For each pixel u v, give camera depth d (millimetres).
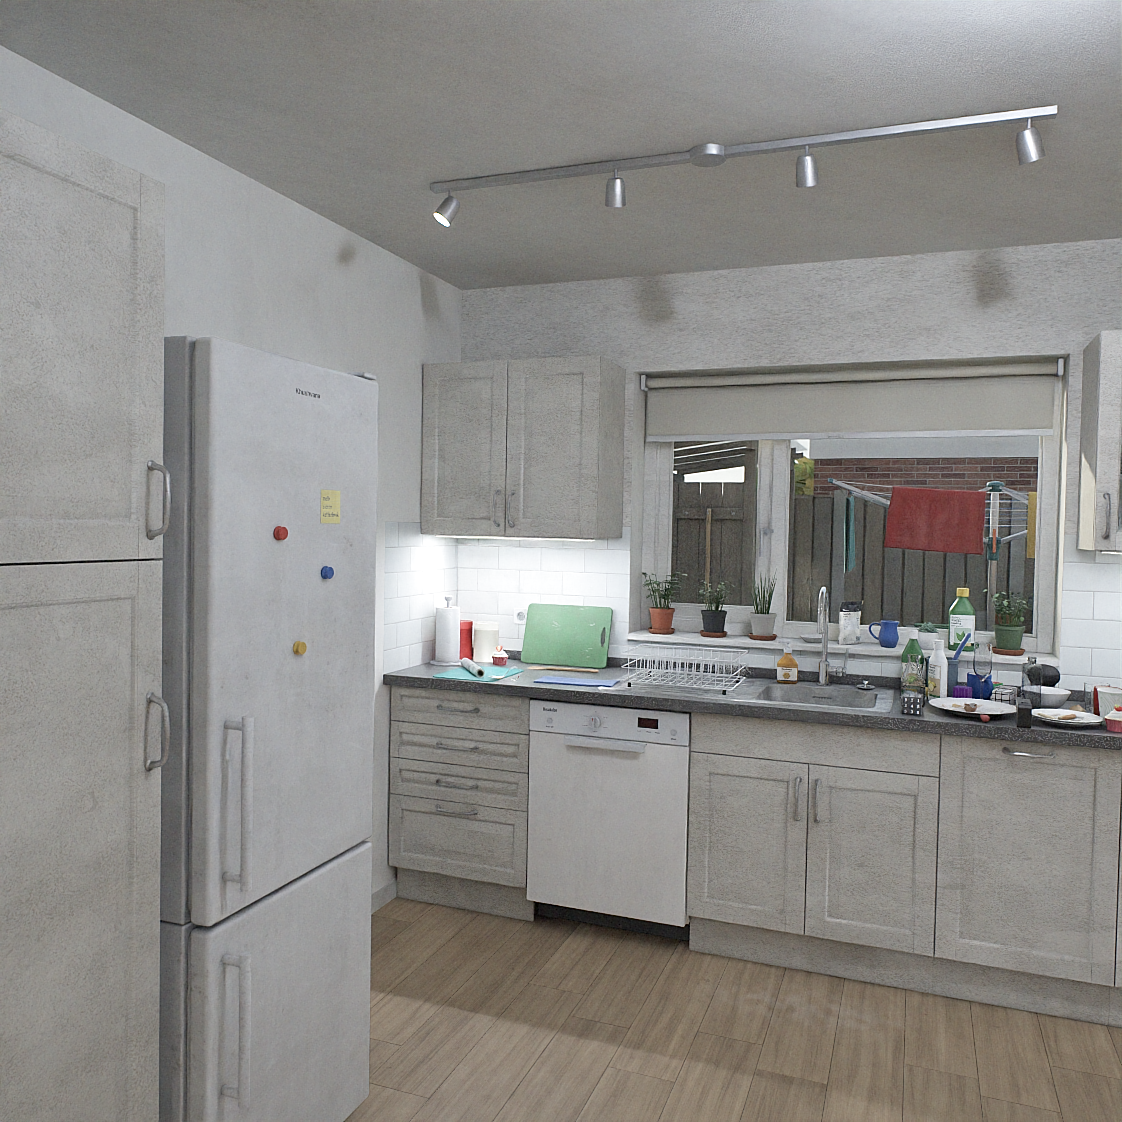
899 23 1925
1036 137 2283
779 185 2843
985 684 3279
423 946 3349
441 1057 2655
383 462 3620
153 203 1734
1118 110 2299
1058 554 3481
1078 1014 2919
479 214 3161
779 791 3171
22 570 1501
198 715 1828
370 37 2020
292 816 2066
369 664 2341
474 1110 2418
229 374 1839
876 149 2561
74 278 1579
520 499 3733
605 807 3377
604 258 3652
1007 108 2300
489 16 1927
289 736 2048
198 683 1826
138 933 1749
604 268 3794
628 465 3935
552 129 2472
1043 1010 2953
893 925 3052
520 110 2362
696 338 3823
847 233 3289
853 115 2355
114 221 1654
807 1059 2679
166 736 1741
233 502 1860
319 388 2115
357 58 2112
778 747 3165
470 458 3807
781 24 1937
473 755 3574
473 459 3802
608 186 2668
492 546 4166
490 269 3841
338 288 3310
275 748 2004
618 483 3877
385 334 3608
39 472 1526
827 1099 2493
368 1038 2386
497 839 3544
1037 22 1911
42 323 1524
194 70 2184
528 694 3442
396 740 3690
